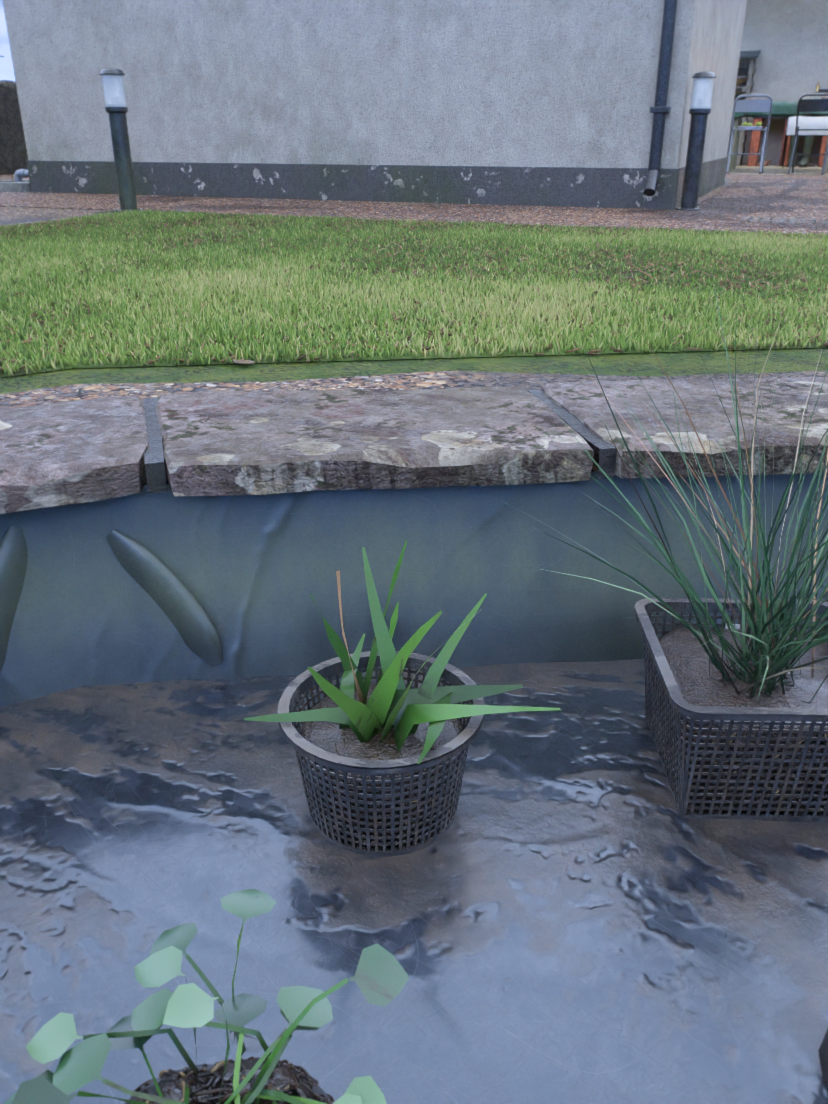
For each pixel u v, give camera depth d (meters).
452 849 0.881
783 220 4.524
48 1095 0.460
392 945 0.775
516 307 2.167
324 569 1.149
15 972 0.750
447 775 0.853
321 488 1.097
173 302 2.199
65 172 6.551
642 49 4.955
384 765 0.800
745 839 0.890
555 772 0.985
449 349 1.782
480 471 1.103
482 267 2.905
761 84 12.762
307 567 1.146
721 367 1.675
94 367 1.660
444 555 1.159
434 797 0.854
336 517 1.138
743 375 1.619
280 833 0.897
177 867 0.856
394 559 1.154
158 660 1.145
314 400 1.304
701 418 1.212
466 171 5.531
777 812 0.910
